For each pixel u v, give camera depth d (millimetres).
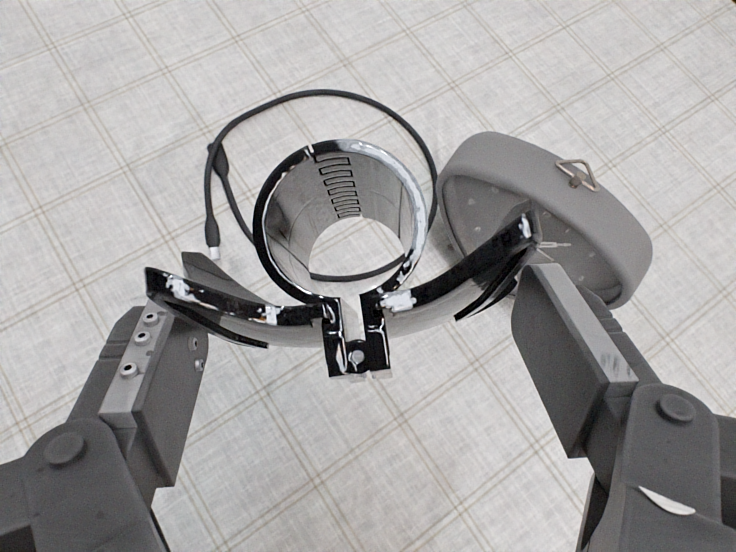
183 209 344
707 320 352
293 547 283
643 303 352
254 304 76
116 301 319
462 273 74
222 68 384
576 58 419
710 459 68
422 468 303
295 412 307
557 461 312
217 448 296
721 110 415
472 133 385
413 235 80
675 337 346
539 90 405
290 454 299
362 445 304
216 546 280
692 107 413
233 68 385
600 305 103
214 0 405
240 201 349
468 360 327
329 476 297
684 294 357
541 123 394
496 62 410
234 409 304
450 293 75
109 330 313
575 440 91
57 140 352
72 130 355
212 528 283
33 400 296
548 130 393
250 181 355
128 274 325
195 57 385
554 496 305
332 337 78
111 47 381
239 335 87
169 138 360
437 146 379
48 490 64
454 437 311
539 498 304
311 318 76
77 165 347
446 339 331
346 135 375
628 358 91
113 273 325
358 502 294
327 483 296
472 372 325
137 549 54
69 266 324
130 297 321
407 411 313
